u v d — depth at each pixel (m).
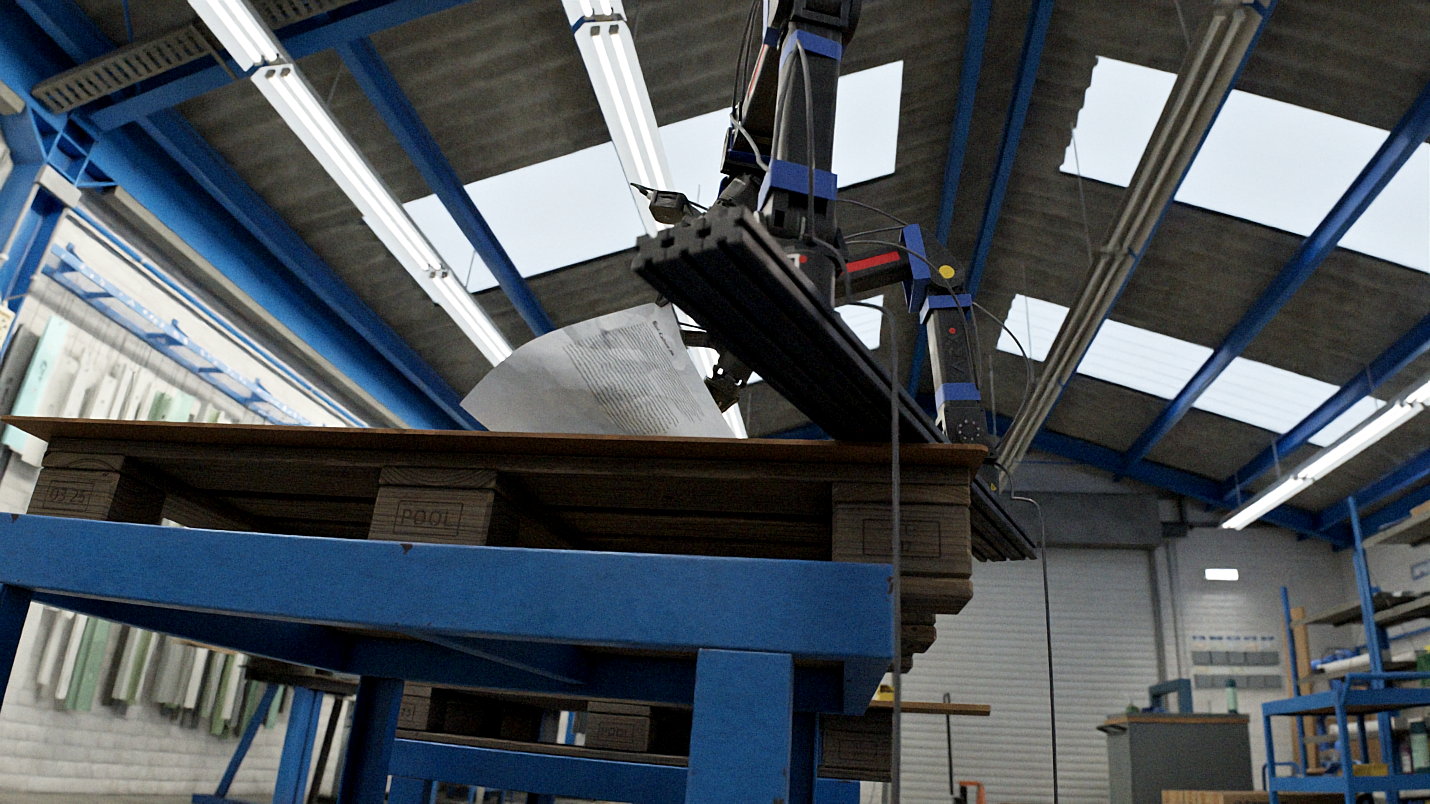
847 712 1.500
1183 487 8.481
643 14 4.070
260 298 4.749
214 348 4.658
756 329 0.658
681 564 0.738
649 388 0.962
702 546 1.243
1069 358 5.250
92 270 3.551
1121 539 8.406
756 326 0.656
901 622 1.152
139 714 4.063
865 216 6.007
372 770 1.632
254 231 4.395
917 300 1.330
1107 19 4.342
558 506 1.131
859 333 7.698
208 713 4.463
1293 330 5.926
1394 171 4.107
